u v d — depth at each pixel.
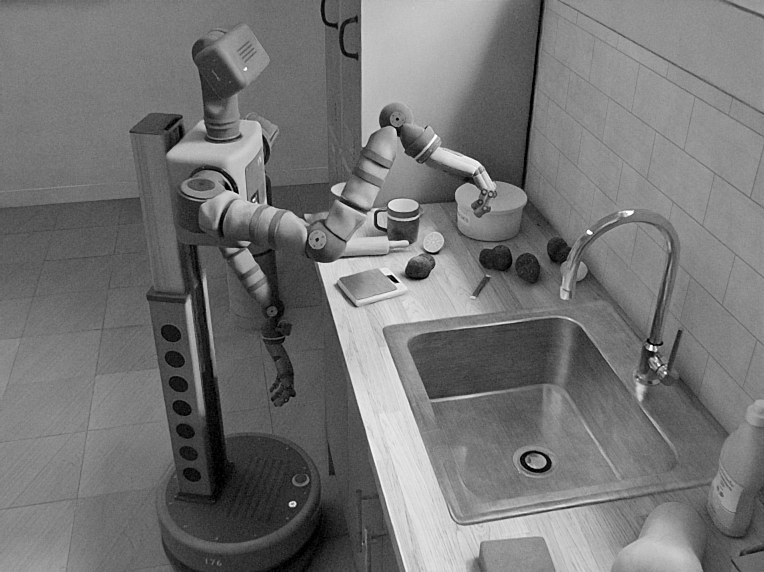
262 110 4.187
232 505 2.134
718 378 1.398
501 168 2.173
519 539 1.143
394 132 1.424
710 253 1.386
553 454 1.578
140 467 2.559
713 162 1.352
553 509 1.231
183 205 1.518
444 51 1.975
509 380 1.739
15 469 2.543
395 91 1.998
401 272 1.841
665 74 1.469
